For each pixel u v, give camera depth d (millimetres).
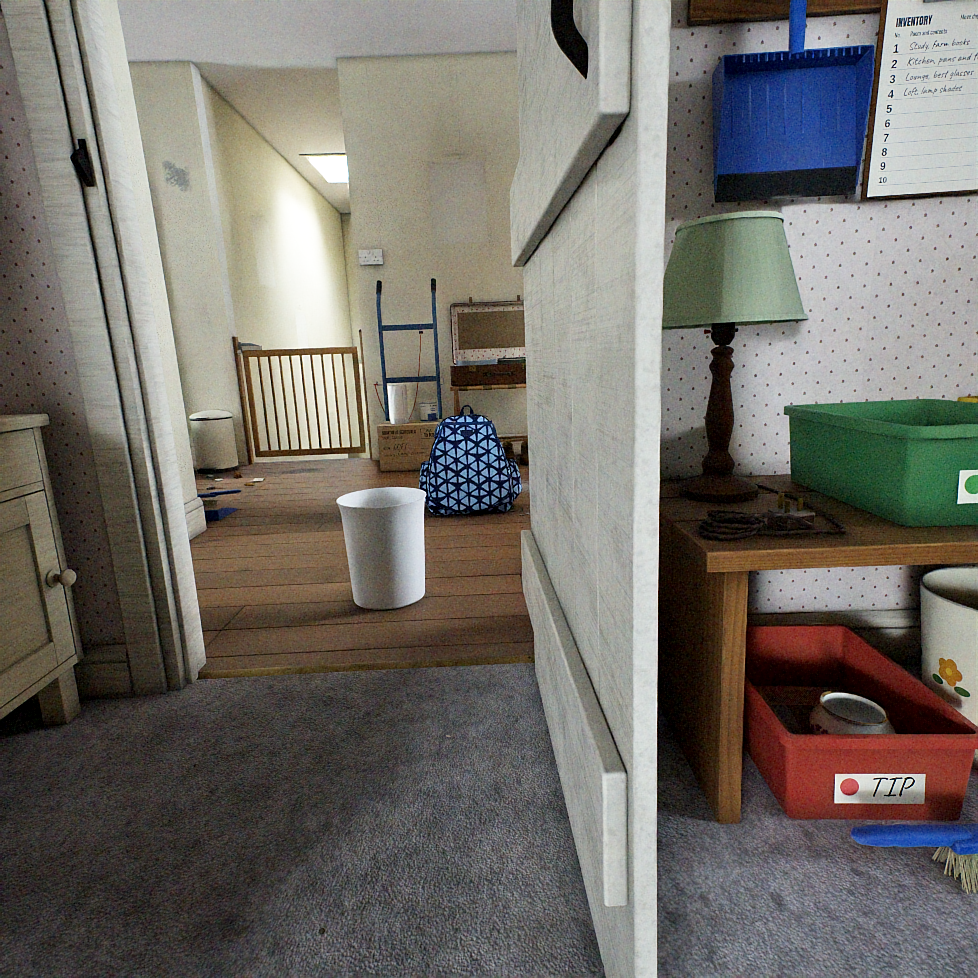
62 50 1095
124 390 1213
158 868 880
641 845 523
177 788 1038
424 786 1010
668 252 1172
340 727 1180
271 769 1071
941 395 1235
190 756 1119
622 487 493
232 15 3266
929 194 1138
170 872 872
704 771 956
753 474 1262
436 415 3803
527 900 798
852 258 1180
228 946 760
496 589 1827
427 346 4078
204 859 890
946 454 835
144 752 1138
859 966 708
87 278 1157
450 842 894
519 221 970
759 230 929
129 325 1209
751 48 1106
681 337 1205
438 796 986
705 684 929
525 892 809
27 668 1128
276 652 1495
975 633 961
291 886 836
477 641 1502
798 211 1161
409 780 1025
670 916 770
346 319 7637
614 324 493
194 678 1377
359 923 778
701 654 940
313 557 2198
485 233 3940
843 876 820
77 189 1127
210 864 880
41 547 1171
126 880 864
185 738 1173
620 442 492
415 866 857
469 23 3408
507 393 4148
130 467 1234
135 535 1258
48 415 1221
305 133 4922
